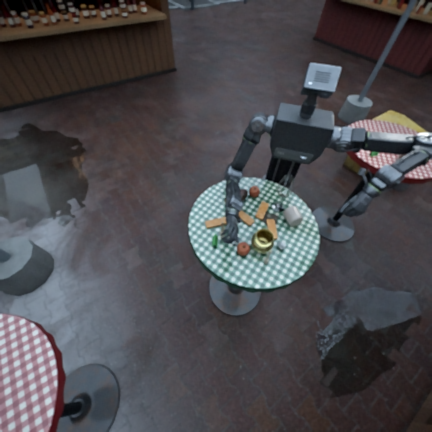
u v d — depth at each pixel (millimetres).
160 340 1772
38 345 838
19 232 2318
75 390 1546
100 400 1520
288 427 1491
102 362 1673
